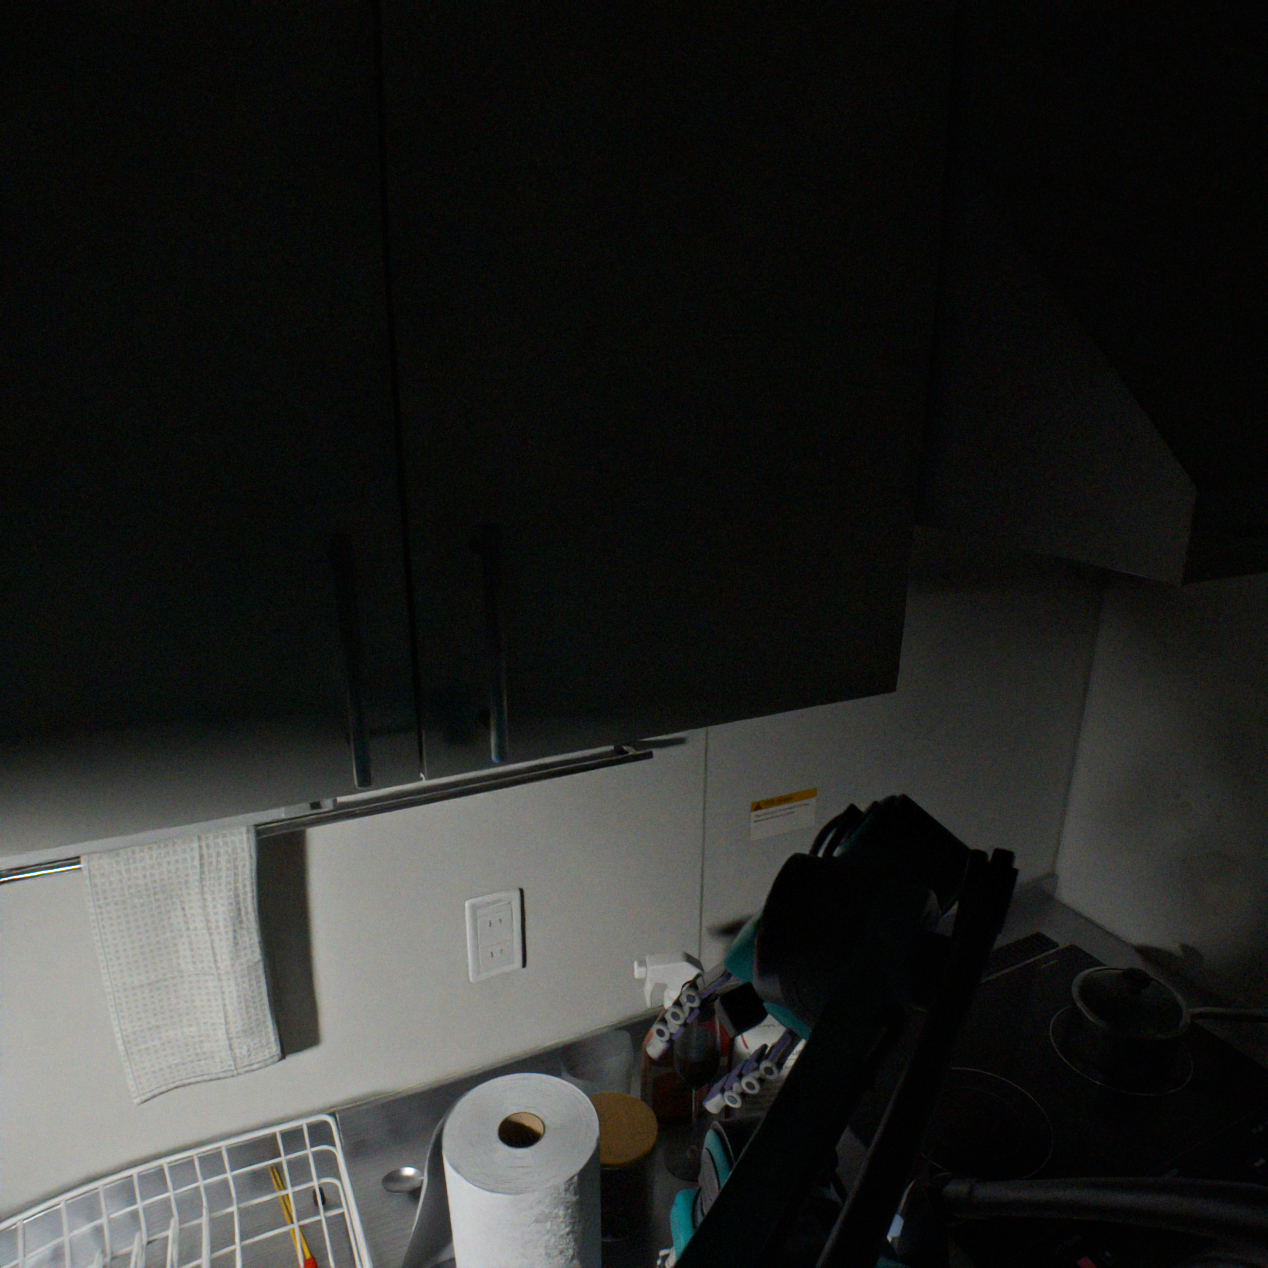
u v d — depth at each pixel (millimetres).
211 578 544
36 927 873
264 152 491
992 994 1380
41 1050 909
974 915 385
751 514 707
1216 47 765
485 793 1063
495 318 577
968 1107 1156
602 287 602
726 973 633
